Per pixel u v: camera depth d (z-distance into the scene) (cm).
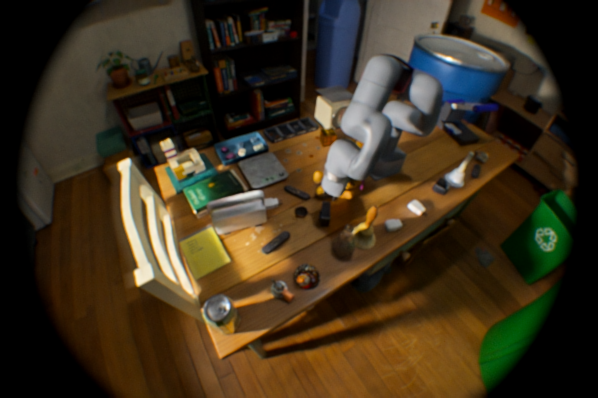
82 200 175.1
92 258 143.6
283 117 244.9
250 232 76.2
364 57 287.5
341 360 113.3
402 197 87.5
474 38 228.0
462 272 144.7
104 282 133.9
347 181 66.6
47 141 166.3
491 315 125.9
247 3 181.8
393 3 224.8
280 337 120.1
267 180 89.0
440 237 144.3
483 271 144.7
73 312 119.6
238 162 97.9
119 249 149.3
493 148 110.2
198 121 231.3
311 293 64.0
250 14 178.3
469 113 143.1
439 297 134.4
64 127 169.0
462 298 133.5
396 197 87.9
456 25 209.8
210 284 64.8
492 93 131.3
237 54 206.2
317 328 123.5
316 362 112.6
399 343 118.3
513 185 198.3
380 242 74.9
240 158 96.4
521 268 140.6
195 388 102.5
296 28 196.6
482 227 167.8
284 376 108.2
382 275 134.0
